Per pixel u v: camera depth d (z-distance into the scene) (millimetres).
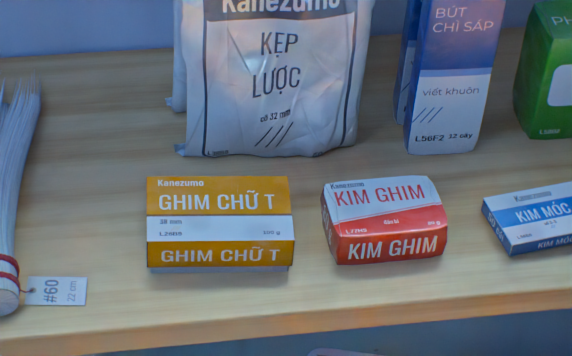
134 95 946
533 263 851
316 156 907
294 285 826
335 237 830
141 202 870
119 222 856
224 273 829
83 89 947
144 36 983
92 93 945
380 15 1007
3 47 969
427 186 859
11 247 812
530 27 911
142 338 801
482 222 875
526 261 852
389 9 1005
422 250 841
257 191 840
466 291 830
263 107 868
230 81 852
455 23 846
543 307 846
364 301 819
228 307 810
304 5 825
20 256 830
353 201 844
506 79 983
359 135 929
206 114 877
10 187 851
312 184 891
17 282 790
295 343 1240
